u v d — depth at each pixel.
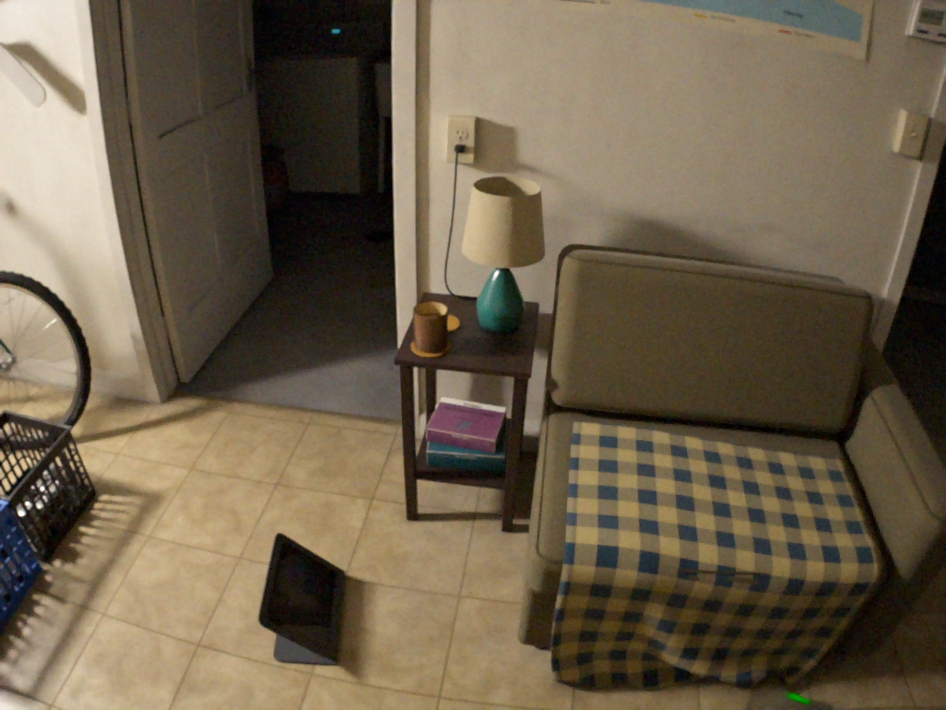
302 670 1.398
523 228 1.445
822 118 1.403
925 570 1.110
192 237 2.275
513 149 1.589
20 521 1.464
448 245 1.668
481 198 1.433
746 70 1.380
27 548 1.490
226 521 1.785
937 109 1.303
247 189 2.696
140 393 2.220
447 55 1.478
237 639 1.453
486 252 1.472
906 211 1.481
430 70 1.504
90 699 1.235
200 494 1.868
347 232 3.583
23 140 1.723
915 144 1.348
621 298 1.420
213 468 1.969
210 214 2.389
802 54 1.326
